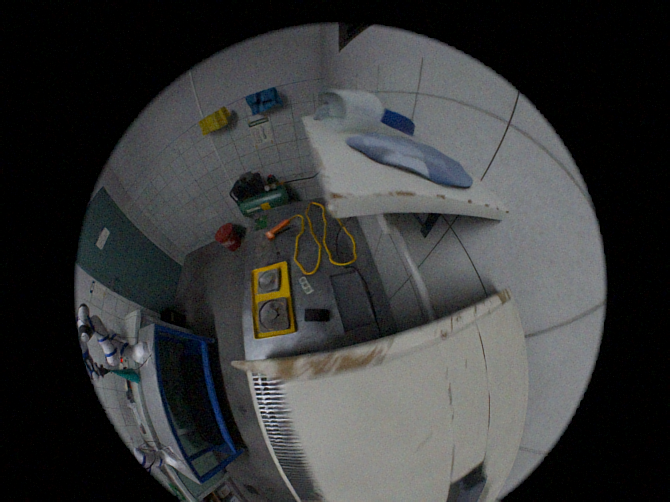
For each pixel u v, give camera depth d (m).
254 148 0.896
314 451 0.053
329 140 0.119
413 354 0.077
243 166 1.025
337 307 0.535
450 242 0.210
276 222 0.740
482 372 0.067
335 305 0.564
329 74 0.274
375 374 0.073
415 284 0.359
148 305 0.851
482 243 0.145
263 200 1.186
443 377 0.070
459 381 0.067
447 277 0.238
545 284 0.056
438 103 0.078
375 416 0.063
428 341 0.079
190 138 0.427
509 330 0.076
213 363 1.125
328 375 0.074
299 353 0.495
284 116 0.691
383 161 0.084
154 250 0.981
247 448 0.749
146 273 0.851
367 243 0.686
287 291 0.582
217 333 1.256
